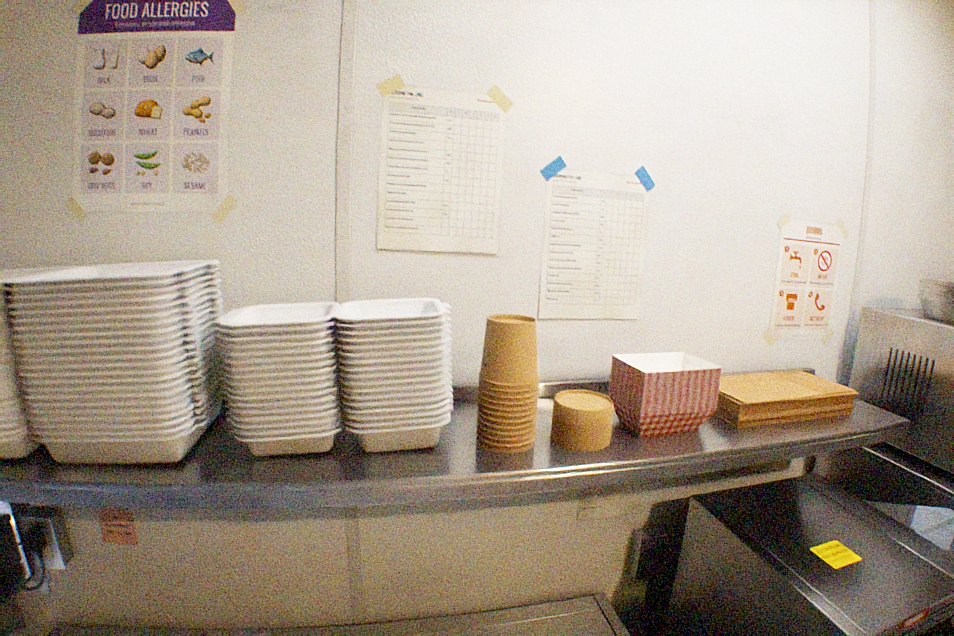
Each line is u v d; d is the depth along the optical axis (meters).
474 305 0.893
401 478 0.608
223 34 0.700
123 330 0.519
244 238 0.775
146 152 0.707
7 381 0.491
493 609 1.040
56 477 0.506
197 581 0.865
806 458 1.188
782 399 0.828
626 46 0.863
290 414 0.618
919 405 0.915
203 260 0.720
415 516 0.948
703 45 0.898
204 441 0.659
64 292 0.493
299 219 0.791
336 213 0.802
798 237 1.040
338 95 0.766
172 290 0.554
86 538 0.794
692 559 0.958
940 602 0.605
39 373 0.497
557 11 0.821
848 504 0.919
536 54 0.828
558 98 0.853
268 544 0.887
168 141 0.713
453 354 0.901
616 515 1.062
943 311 0.918
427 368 0.650
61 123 0.659
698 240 0.978
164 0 0.662
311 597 0.930
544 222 0.892
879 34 1.000
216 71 0.710
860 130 1.033
